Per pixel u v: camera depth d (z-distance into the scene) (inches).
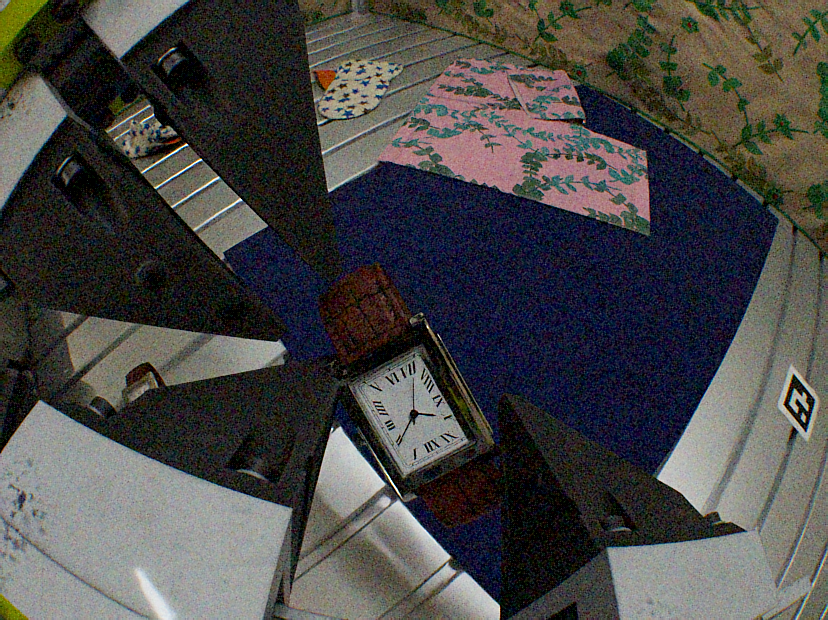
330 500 8.29
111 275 2.50
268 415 2.63
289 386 3.18
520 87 18.15
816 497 6.71
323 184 3.22
